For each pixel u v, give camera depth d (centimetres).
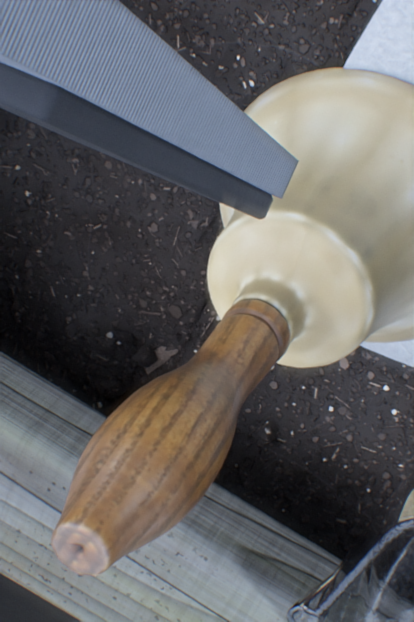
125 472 28.4
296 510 46.7
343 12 38.1
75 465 40.1
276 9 38.6
